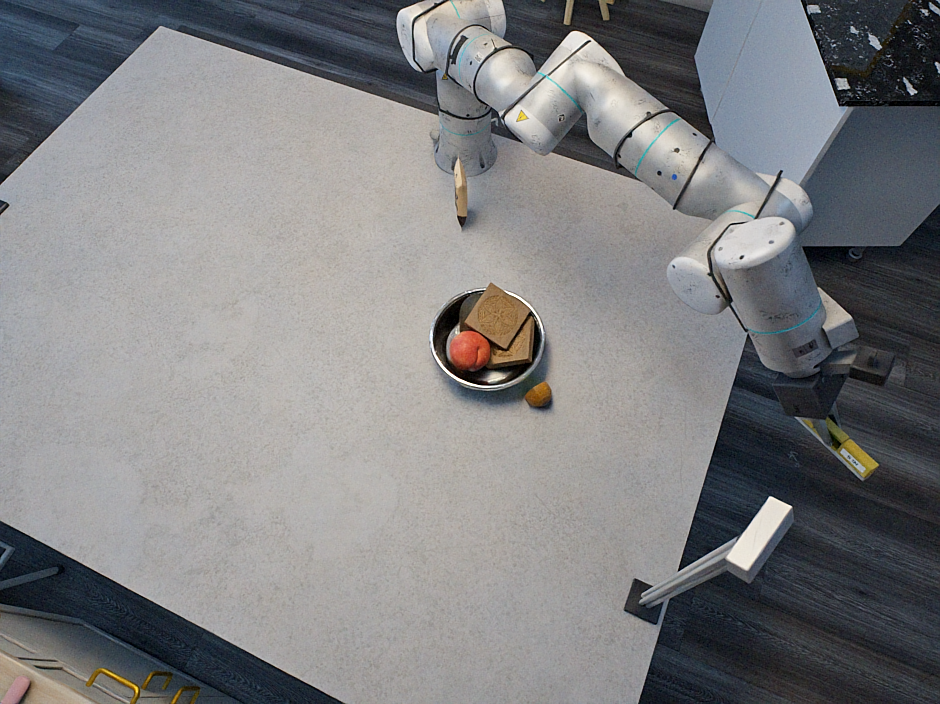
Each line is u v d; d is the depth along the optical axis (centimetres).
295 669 112.3
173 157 165.8
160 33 187.5
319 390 136.2
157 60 182.3
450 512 124.5
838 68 169.5
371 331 142.6
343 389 136.3
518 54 109.8
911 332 235.0
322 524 123.6
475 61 112.6
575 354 139.9
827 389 90.3
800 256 80.1
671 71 297.1
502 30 132.8
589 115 101.4
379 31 310.3
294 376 137.7
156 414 133.9
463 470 128.3
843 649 187.7
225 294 147.1
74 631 163.7
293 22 313.5
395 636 114.7
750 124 224.8
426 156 165.7
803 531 203.0
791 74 195.6
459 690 110.8
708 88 263.3
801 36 189.5
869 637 189.1
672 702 181.7
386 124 170.8
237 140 168.4
